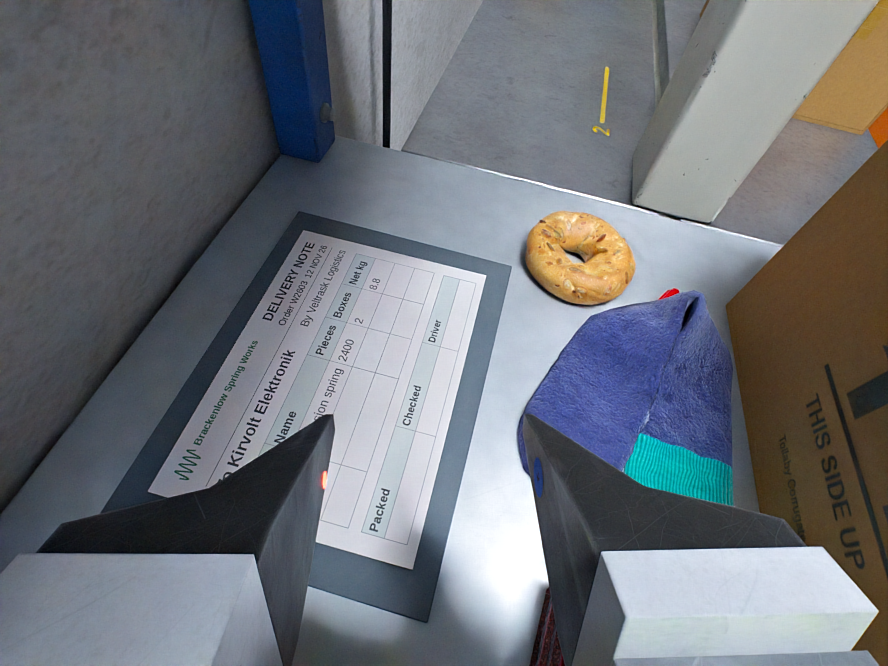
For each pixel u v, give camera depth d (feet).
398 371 0.992
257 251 1.162
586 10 2.667
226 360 0.964
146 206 0.967
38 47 0.673
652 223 1.380
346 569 0.772
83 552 0.245
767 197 1.799
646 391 0.967
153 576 0.225
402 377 0.985
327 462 0.412
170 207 1.038
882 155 0.819
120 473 0.830
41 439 0.859
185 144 1.031
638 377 0.986
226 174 1.211
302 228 1.208
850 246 0.843
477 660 0.727
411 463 0.882
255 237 1.188
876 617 0.635
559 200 1.396
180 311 1.039
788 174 1.908
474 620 0.759
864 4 1.080
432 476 0.872
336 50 1.644
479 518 0.853
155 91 0.908
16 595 0.214
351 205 1.291
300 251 1.155
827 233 0.909
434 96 1.963
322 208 1.273
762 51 1.205
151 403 0.911
